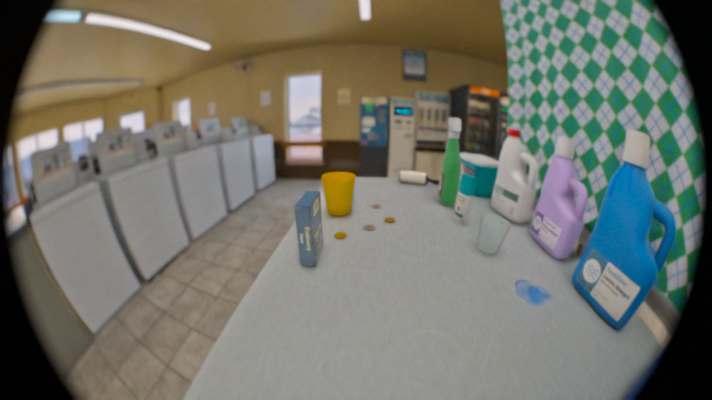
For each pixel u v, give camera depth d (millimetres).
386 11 1952
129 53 1253
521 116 646
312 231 294
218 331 800
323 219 479
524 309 182
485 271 279
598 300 109
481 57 2910
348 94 3394
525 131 607
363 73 3254
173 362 482
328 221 469
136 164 1152
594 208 283
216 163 1995
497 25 1653
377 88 3324
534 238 337
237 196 2493
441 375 131
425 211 524
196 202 1679
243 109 3578
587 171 321
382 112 3098
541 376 81
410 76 3199
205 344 685
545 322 147
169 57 2095
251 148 2920
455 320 198
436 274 289
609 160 223
